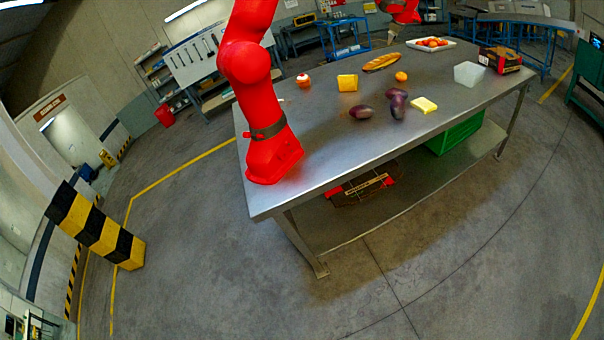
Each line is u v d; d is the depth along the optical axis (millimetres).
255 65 377
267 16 382
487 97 585
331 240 1052
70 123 3367
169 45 3683
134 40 3148
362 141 617
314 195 573
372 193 1160
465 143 1166
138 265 1590
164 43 3589
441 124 566
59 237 1602
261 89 467
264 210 550
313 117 784
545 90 1493
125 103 4066
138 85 3957
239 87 436
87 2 1671
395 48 1143
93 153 4356
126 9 2489
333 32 4858
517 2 1148
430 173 1119
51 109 1781
